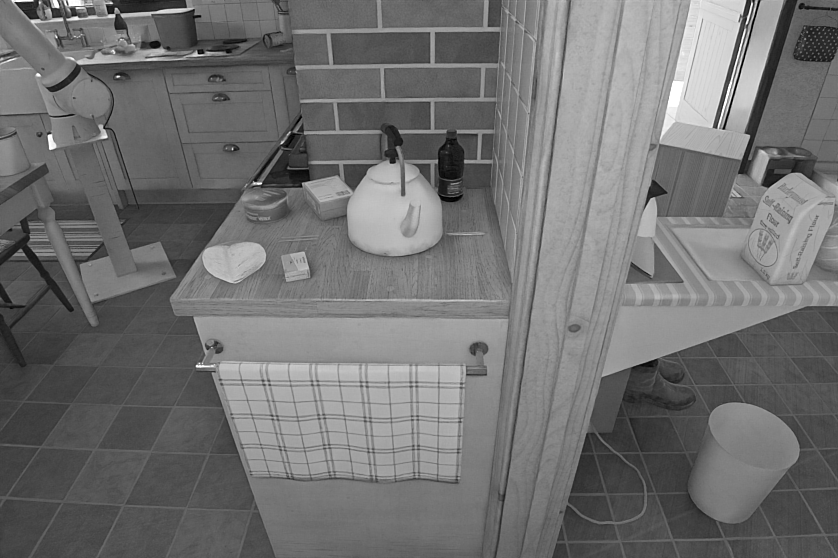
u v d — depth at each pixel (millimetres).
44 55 1855
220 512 1555
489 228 1124
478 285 947
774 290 974
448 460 1045
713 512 1496
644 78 595
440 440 1011
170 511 1556
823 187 3357
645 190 674
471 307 919
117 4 3275
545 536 1145
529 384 877
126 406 1911
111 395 1956
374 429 994
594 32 569
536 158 683
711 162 2645
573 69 592
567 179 669
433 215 1028
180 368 2082
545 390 884
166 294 2508
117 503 1576
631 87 590
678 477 1634
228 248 923
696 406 1880
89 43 3269
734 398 1907
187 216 3197
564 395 873
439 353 982
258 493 1255
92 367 2085
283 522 1325
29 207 1896
